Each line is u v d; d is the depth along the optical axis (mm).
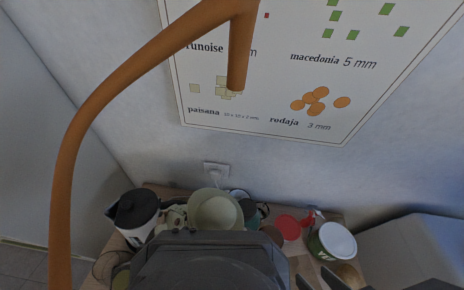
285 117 330
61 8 280
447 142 361
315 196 615
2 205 336
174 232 144
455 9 188
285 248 586
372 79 254
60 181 68
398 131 359
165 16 234
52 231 62
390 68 240
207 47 256
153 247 128
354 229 789
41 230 416
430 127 341
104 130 511
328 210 683
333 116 312
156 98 390
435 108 311
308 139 363
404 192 517
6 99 316
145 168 651
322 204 653
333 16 207
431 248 467
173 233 144
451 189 473
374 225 724
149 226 445
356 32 216
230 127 371
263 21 222
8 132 327
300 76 267
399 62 233
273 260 130
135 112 434
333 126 329
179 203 481
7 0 284
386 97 271
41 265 1120
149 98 394
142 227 430
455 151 376
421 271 483
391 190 519
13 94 325
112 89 55
